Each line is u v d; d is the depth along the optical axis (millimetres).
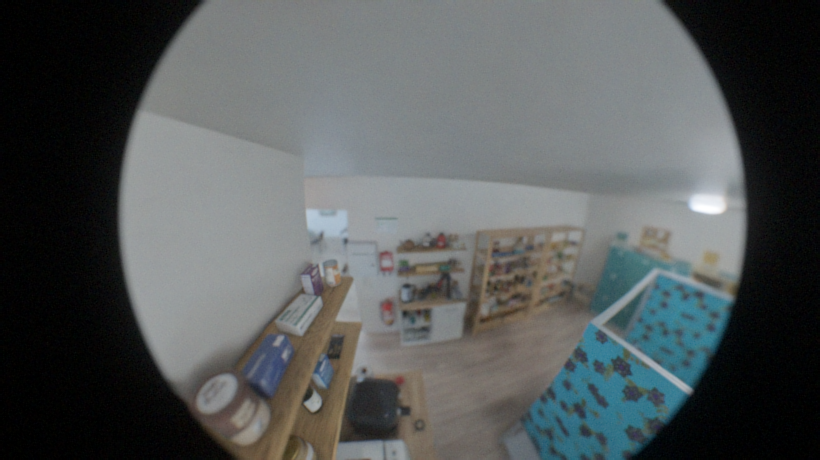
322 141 396
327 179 1613
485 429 830
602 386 283
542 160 538
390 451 320
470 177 1525
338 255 4755
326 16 68
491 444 687
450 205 1988
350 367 480
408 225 1916
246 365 156
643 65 60
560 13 57
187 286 126
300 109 206
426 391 1258
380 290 1985
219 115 142
